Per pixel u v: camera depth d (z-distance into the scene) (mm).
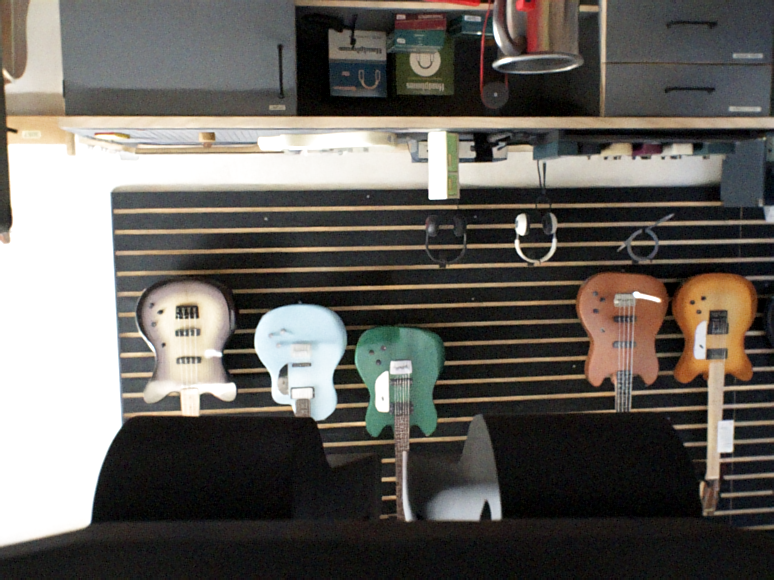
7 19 2369
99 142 2325
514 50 704
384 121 2227
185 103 2172
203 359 2706
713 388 2952
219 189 2792
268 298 2835
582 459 74
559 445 75
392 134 2323
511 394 2991
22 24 2501
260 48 2182
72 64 2124
